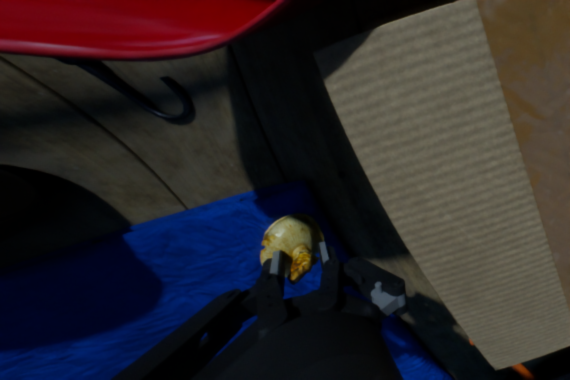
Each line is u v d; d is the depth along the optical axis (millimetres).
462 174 136
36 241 205
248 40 198
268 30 201
